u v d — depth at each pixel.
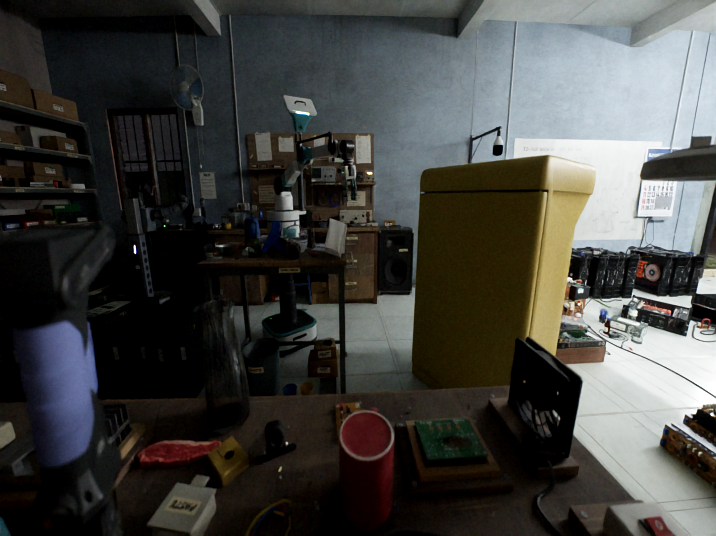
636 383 1.906
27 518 0.177
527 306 1.254
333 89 3.589
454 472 0.392
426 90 3.642
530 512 0.361
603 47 3.627
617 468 1.310
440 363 1.782
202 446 0.453
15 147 2.685
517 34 3.553
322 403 0.567
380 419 0.386
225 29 3.391
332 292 3.373
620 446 1.426
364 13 3.395
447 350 1.718
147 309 1.983
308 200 3.836
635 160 3.943
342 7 3.280
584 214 4.068
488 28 3.525
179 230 3.432
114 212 3.757
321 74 3.547
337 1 3.174
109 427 0.418
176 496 0.355
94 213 3.746
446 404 0.559
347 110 3.648
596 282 3.456
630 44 3.623
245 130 3.636
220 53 3.441
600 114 3.800
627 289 3.482
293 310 2.413
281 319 2.422
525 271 1.242
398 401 0.570
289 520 0.351
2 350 1.662
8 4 2.949
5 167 2.805
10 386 1.727
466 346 1.581
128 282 3.959
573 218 1.414
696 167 0.332
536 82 3.681
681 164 0.346
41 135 3.143
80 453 0.190
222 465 0.410
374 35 3.485
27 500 0.351
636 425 1.554
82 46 3.344
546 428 0.474
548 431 0.468
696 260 3.455
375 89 3.612
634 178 3.995
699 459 1.258
